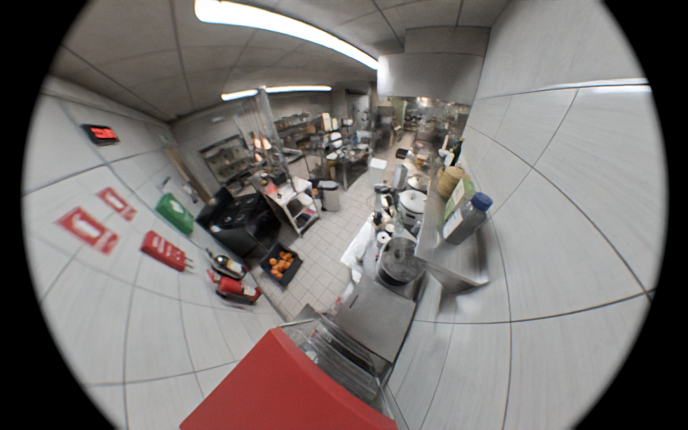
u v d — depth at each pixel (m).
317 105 5.141
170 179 0.892
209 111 2.101
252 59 0.920
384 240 0.997
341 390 0.146
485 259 0.294
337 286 1.508
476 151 0.614
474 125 0.689
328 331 0.529
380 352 0.437
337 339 0.487
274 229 2.040
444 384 0.139
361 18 0.560
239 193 3.426
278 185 1.452
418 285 0.754
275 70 1.471
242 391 0.101
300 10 0.426
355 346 0.530
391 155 4.760
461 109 1.092
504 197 0.300
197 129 2.051
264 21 0.389
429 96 0.944
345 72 2.247
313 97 4.747
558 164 0.107
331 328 0.621
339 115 5.913
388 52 1.181
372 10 0.465
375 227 1.243
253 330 0.606
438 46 0.612
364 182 3.362
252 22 0.362
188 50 0.358
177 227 0.636
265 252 1.706
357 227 2.265
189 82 0.741
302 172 4.064
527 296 0.111
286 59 1.183
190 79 0.702
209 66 0.683
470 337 0.187
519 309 0.114
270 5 0.325
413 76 0.906
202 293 0.489
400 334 0.495
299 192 1.735
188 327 0.251
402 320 0.553
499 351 0.096
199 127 2.074
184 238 0.674
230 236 1.320
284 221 2.231
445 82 0.779
